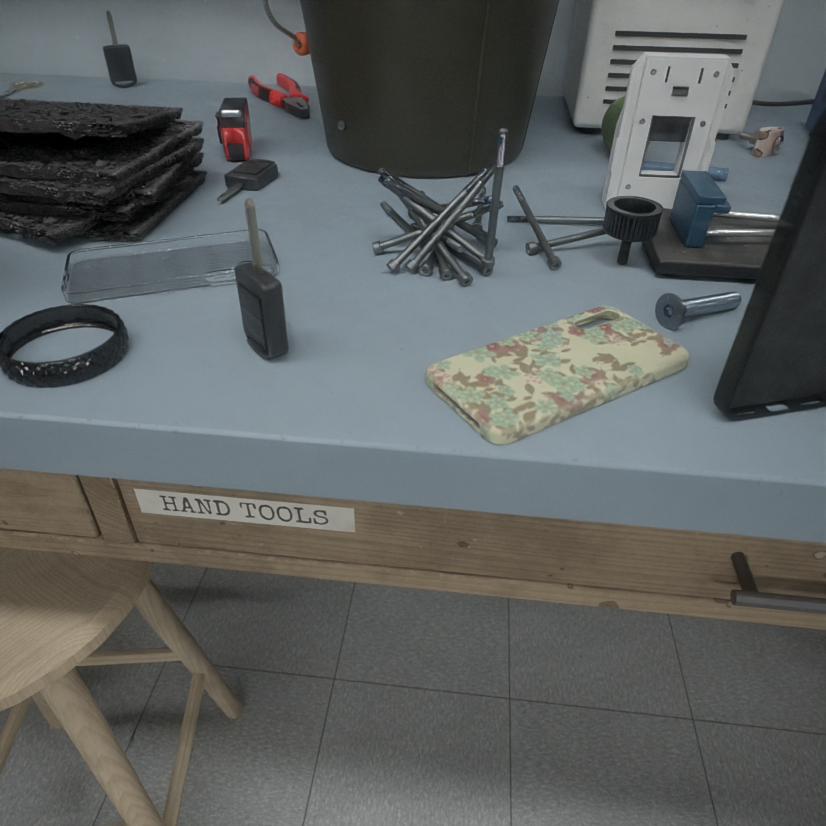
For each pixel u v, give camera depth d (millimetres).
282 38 965
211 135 779
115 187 509
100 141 567
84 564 628
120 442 363
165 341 420
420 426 356
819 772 1043
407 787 1016
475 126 638
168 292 472
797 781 1032
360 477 359
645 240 490
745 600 403
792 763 1053
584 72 758
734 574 445
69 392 376
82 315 429
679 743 1075
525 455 339
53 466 380
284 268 505
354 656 1189
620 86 762
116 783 695
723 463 336
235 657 1184
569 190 649
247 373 393
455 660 1186
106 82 986
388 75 602
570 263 519
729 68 529
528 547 452
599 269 511
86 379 385
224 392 378
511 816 986
